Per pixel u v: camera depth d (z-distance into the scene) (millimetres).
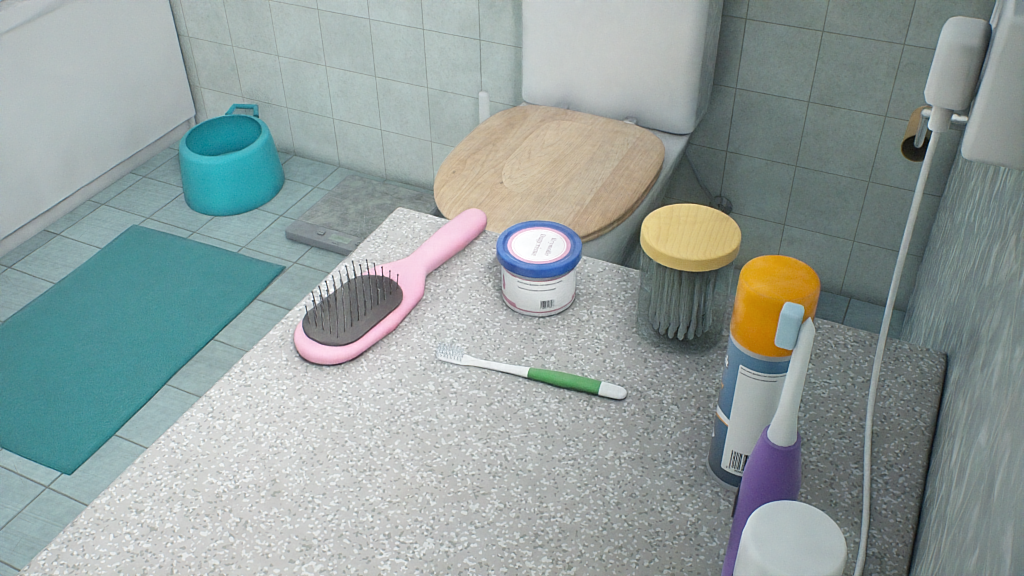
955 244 1067
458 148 1795
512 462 661
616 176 1703
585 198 1646
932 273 1399
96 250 2340
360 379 729
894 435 676
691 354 746
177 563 599
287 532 617
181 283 2221
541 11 1887
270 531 617
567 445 673
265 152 2455
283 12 2413
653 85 1870
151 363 2004
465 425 689
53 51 2268
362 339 745
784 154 2026
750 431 602
